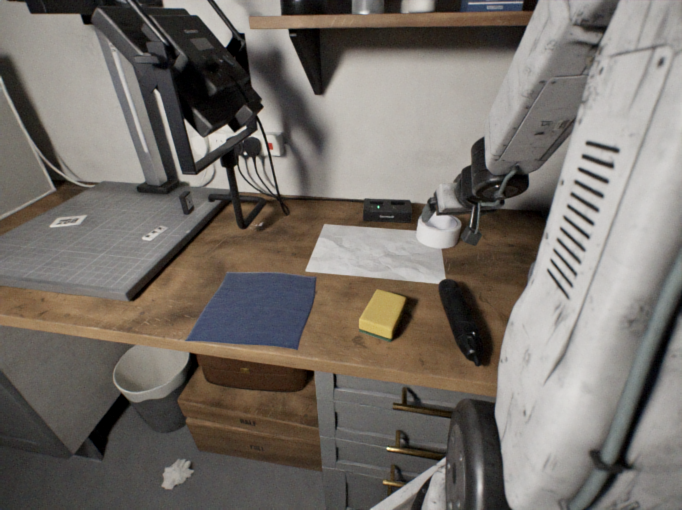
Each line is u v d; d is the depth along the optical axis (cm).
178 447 134.4
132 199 100.9
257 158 105.0
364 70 86.7
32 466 129.4
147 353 141.9
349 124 94.6
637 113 14.8
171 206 96.7
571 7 24.0
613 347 16.5
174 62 52.2
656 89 13.8
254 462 129.4
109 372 130.3
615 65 16.9
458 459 29.5
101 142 111.7
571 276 19.0
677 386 16.6
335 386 68.4
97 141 111.7
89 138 111.7
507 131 38.3
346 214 97.7
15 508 118.3
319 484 123.0
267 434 117.8
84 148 114.1
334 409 71.8
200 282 73.6
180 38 57.3
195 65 57.0
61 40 96.1
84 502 119.5
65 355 111.7
